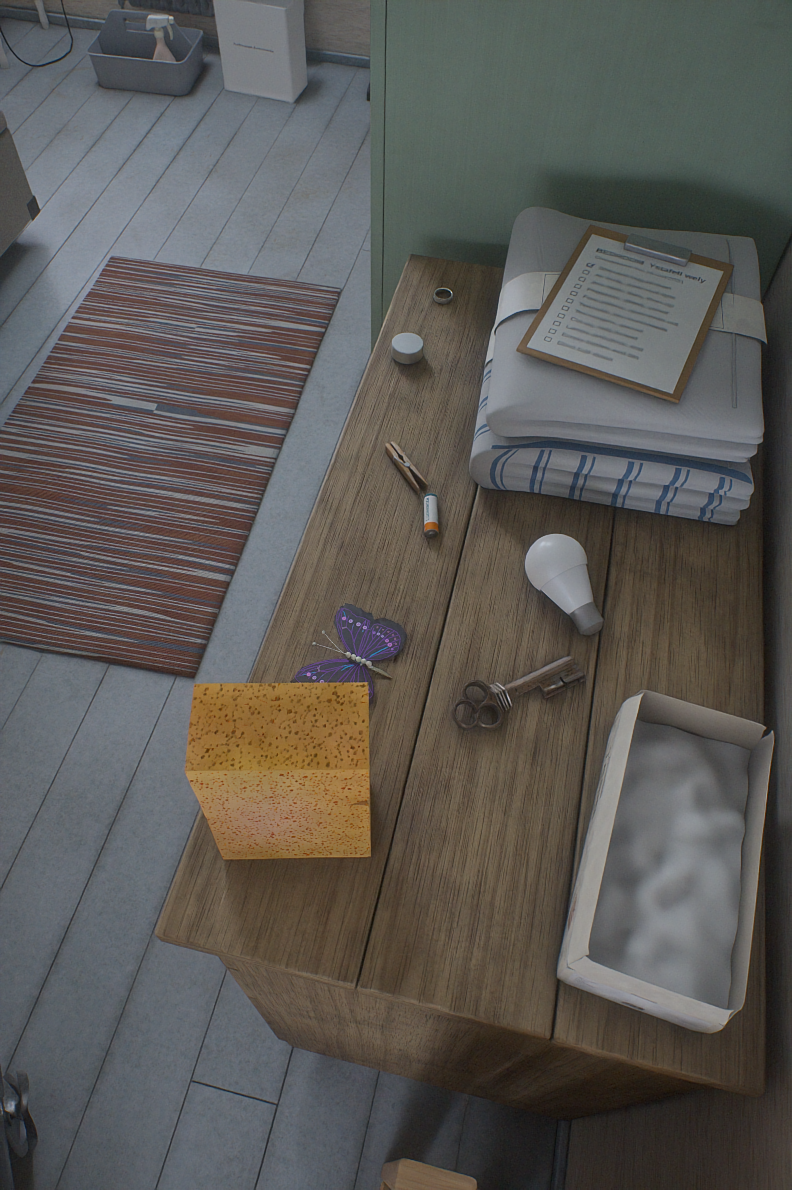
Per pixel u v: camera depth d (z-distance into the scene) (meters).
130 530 1.937
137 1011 1.396
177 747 1.653
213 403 2.168
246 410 2.156
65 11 3.265
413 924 0.665
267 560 1.906
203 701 0.566
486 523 0.889
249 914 0.667
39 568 1.873
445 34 0.984
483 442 0.879
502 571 0.855
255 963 0.653
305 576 0.847
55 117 2.926
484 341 1.048
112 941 1.454
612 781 0.673
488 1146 1.303
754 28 0.909
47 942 1.451
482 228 1.170
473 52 0.992
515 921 0.668
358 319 2.370
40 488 2.000
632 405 0.819
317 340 2.309
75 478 2.019
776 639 0.835
